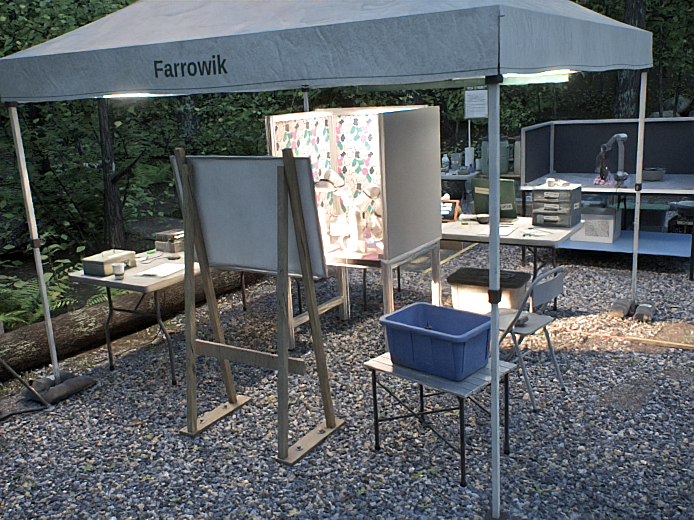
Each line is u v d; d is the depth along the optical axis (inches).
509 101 764.23
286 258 135.13
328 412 150.40
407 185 179.42
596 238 273.77
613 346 191.64
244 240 147.05
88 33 158.45
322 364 146.15
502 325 159.39
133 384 183.44
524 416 154.58
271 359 144.44
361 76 111.61
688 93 701.83
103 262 176.87
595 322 210.65
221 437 152.13
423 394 152.27
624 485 127.08
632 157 285.08
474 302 219.02
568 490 126.08
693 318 209.46
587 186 260.81
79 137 364.87
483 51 100.39
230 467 140.02
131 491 133.92
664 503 121.63
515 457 137.52
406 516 121.36
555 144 299.88
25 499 133.60
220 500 128.98
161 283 170.69
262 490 131.52
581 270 267.45
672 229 302.95
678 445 139.74
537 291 150.62
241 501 128.22
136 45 136.73
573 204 204.93
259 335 214.75
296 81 118.44
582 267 271.35
